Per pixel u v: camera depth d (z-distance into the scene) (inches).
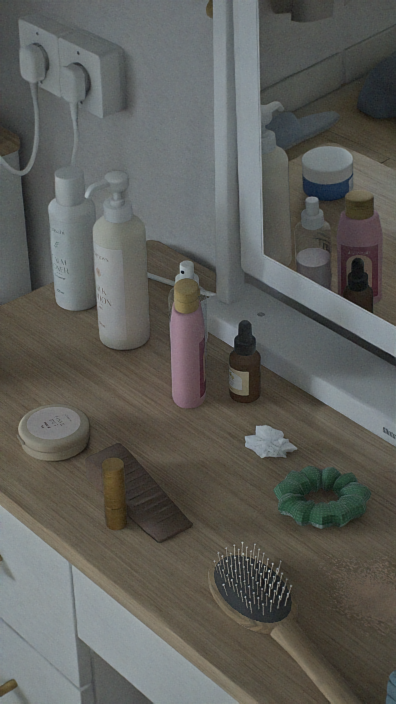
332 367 63.27
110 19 71.58
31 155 82.18
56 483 59.12
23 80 79.75
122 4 70.38
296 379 63.88
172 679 54.61
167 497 57.49
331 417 62.34
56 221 66.81
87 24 73.20
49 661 63.02
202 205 71.82
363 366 63.29
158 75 70.42
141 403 63.39
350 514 56.40
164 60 69.61
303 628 52.34
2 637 65.72
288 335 65.31
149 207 75.36
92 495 58.48
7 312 69.40
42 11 75.56
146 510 56.91
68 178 65.96
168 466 59.87
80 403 63.46
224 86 61.34
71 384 64.61
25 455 60.62
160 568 54.99
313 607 53.19
